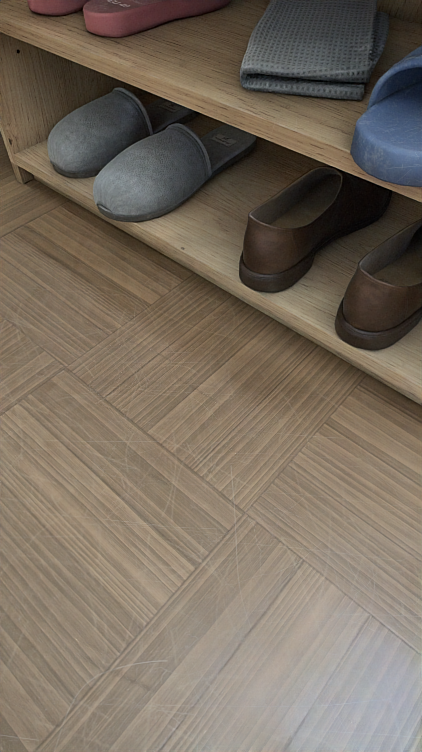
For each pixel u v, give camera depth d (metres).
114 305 0.577
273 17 0.468
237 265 0.548
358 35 0.446
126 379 0.510
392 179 0.330
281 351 0.532
